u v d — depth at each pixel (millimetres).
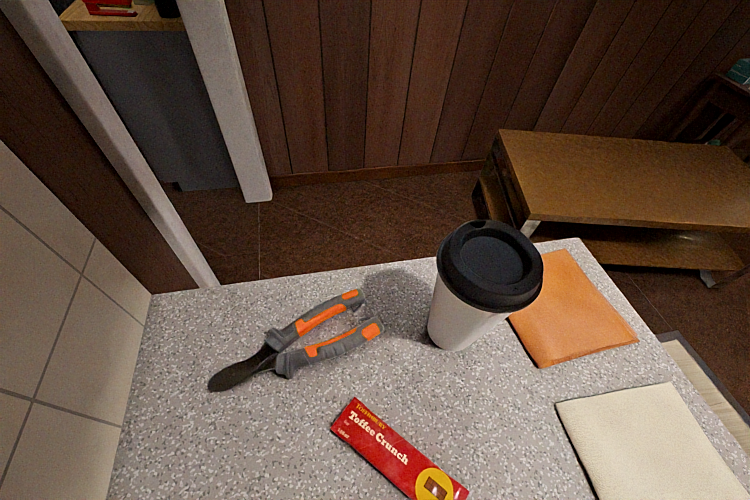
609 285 451
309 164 1794
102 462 275
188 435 307
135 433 305
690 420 340
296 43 1316
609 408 340
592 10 1460
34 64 269
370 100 1574
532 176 1366
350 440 302
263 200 1782
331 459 303
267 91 1440
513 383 359
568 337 389
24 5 246
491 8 1365
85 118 315
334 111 1580
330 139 1698
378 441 302
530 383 360
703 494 302
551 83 1711
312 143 1694
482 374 362
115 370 308
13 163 230
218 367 347
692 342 1440
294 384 341
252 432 312
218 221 1675
